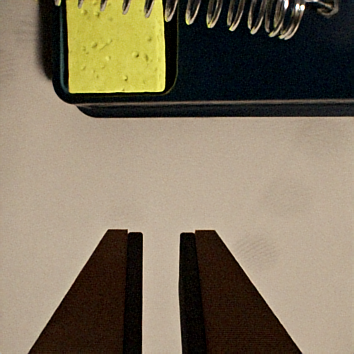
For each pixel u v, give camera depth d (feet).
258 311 0.322
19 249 1.182
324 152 0.954
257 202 0.997
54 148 1.147
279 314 0.985
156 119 1.065
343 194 0.943
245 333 0.308
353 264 0.939
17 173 1.181
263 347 0.299
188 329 0.317
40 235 1.162
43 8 1.154
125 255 0.361
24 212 1.176
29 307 1.175
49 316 1.157
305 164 0.966
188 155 1.043
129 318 0.322
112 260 0.356
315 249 0.961
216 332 0.308
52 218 1.151
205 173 1.031
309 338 0.966
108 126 1.102
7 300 1.195
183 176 1.047
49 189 1.153
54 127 1.147
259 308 0.324
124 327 0.318
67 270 1.140
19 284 1.183
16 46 1.179
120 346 0.298
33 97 1.165
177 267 1.053
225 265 0.354
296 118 0.970
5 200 1.193
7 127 1.189
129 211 1.088
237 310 0.322
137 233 0.382
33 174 1.167
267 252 0.991
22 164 1.176
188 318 0.323
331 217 0.951
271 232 0.988
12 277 1.190
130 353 0.302
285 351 0.297
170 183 1.056
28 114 1.170
